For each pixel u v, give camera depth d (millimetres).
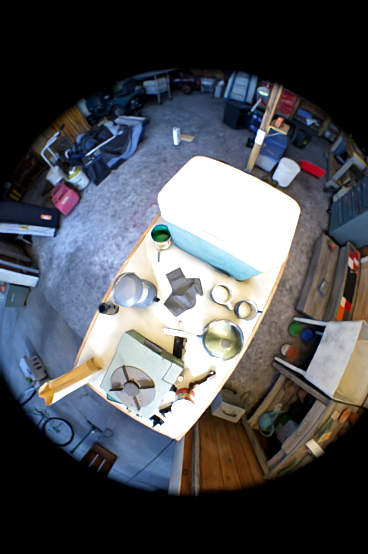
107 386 479
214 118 2070
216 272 635
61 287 1485
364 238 1061
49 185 1708
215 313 607
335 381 545
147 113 2183
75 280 1499
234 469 520
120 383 482
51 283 1495
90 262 1533
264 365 1340
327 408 483
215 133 1937
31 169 1775
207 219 330
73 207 1670
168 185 349
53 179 1401
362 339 731
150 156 1819
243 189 346
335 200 1559
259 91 625
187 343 587
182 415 443
